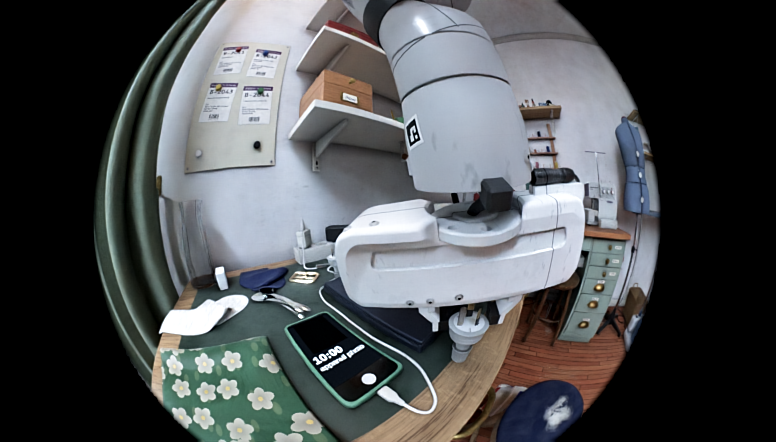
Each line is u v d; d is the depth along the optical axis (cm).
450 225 9.7
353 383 11.4
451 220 10.4
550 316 76.5
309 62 41.2
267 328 18.9
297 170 52.0
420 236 9.0
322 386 11.2
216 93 28.5
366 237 10.0
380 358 14.7
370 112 40.0
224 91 30.2
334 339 17.6
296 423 5.9
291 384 10.4
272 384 9.5
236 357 11.0
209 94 26.8
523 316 91.3
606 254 32.7
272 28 31.9
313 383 11.4
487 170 6.2
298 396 9.1
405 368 13.7
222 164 35.5
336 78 33.5
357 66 47.8
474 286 10.3
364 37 37.6
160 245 15.9
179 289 26.0
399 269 11.4
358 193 68.3
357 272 12.1
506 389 30.1
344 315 23.5
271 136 44.4
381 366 13.5
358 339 17.7
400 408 8.8
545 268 8.4
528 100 89.9
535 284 9.0
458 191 7.2
